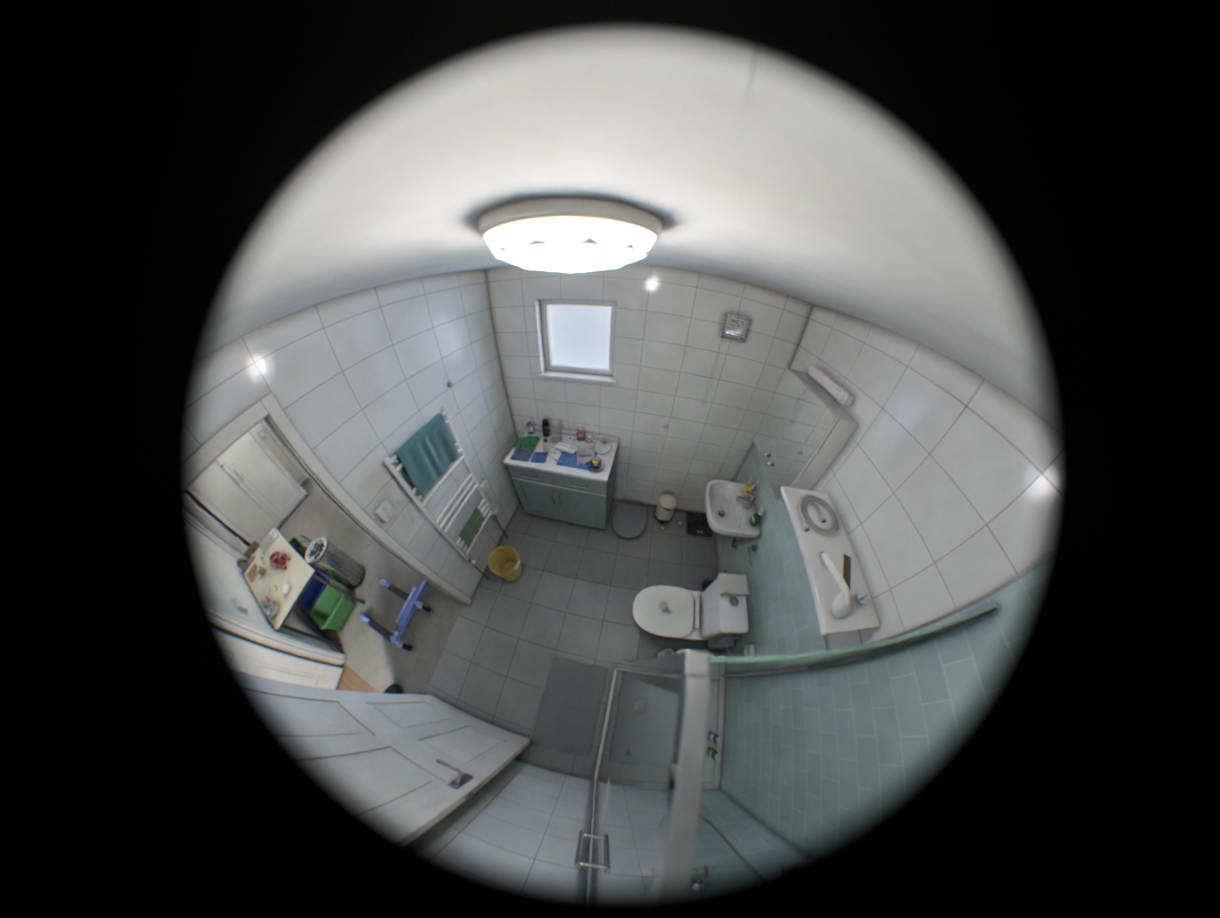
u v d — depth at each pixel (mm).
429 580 1310
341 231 88
